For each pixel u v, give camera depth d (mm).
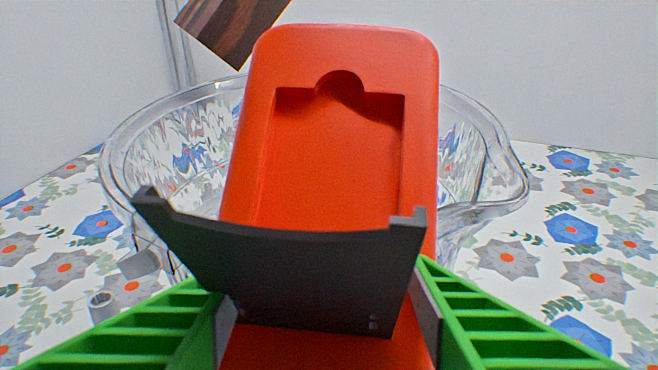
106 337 94
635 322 544
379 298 105
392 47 181
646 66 800
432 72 176
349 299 108
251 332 141
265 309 125
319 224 159
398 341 138
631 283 597
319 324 133
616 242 666
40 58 821
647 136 852
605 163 856
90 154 937
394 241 77
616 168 840
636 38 786
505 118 930
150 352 95
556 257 642
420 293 125
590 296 580
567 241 671
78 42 885
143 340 94
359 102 177
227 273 101
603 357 87
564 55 837
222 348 111
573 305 568
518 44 856
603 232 686
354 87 180
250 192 159
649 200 752
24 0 778
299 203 162
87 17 894
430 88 173
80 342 91
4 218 755
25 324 564
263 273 99
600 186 791
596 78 837
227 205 158
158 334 94
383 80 175
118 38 970
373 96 175
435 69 177
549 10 812
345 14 946
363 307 113
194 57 1130
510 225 706
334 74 180
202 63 1130
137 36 1016
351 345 138
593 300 574
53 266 653
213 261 96
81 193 813
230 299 120
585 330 536
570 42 824
